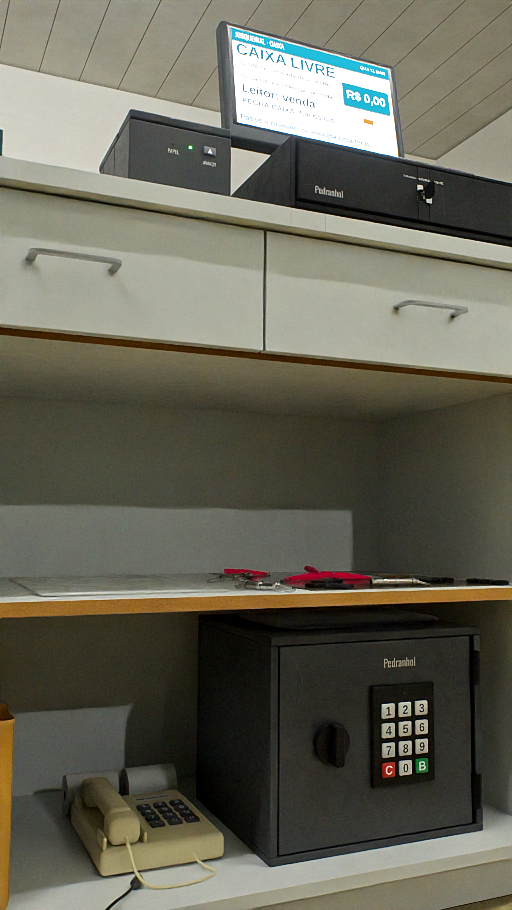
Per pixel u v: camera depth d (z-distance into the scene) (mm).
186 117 4394
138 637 1457
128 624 1452
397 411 1548
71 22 3682
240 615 1296
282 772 1094
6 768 953
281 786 1092
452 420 1462
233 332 1031
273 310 1057
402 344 1132
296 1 3524
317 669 1127
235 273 1039
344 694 1141
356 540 1651
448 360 1161
